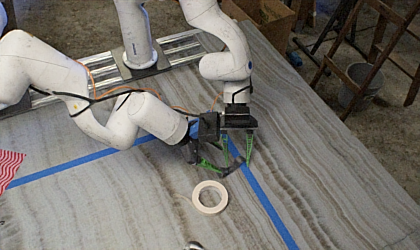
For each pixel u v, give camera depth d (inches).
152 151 40.41
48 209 35.31
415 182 77.56
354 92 78.17
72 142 40.77
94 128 28.98
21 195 36.18
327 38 110.75
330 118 44.85
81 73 28.33
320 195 37.61
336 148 41.78
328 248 33.91
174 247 33.36
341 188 38.27
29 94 44.20
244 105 37.71
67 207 35.53
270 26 81.08
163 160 39.67
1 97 25.28
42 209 35.28
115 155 39.84
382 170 40.02
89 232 33.96
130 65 47.71
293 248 33.75
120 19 43.15
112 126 30.62
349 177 39.23
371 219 36.05
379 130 86.91
